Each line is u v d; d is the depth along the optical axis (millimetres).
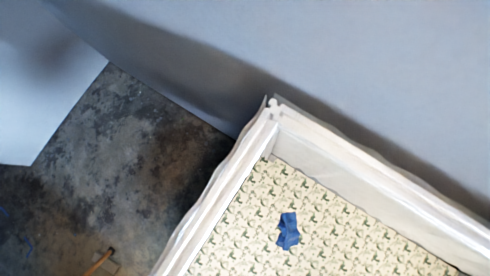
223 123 1325
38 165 1861
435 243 628
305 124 349
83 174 1802
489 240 283
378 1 158
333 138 339
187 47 505
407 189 316
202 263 865
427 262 796
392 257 816
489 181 263
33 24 1355
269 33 283
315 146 347
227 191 328
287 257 851
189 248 307
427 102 219
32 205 1751
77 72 1874
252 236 885
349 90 293
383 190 334
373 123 329
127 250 1595
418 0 138
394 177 315
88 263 1580
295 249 858
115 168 1796
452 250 567
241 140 388
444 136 247
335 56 249
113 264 1536
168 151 1806
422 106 229
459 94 183
